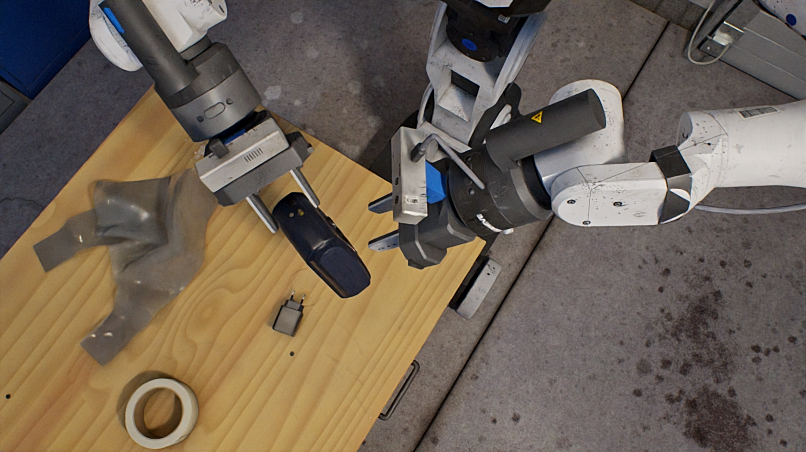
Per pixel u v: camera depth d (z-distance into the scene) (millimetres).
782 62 1916
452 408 1719
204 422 898
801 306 1805
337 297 955
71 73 2062
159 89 559
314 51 2085
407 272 967
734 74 2050
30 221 1898
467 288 1702
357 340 934
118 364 925
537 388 1735
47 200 1920
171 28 531
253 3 2147
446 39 1085
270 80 2050
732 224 1885
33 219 1900
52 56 1992
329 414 901
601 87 493
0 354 930
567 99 448
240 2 2149
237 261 974
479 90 1062
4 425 898
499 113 1255
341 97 2029
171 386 879
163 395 910
